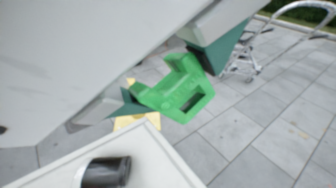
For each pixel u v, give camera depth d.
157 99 0.051
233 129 1.072
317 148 0.997
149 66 1.644
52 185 0.258
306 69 1.813
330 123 1.175
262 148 0.972
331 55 2.179
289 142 1.019
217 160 0.893
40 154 0.856
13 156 0.838
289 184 0.817
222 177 0.823
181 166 0.296
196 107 0.073
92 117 0.050
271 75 1.659
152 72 1.559
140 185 0.266
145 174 0.281
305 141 1.033
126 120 1.062
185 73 0.056
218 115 1.166
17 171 0.783
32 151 0.866
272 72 1.709
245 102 1.297
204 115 1.155
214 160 0.892
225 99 1.310
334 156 0.961
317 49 2.321
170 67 0.062
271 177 0.839
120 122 1.046
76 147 0.900
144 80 1.446
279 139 1.032
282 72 1.724
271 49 2.209
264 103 1.302
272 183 0.815
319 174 0.868
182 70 0.056
